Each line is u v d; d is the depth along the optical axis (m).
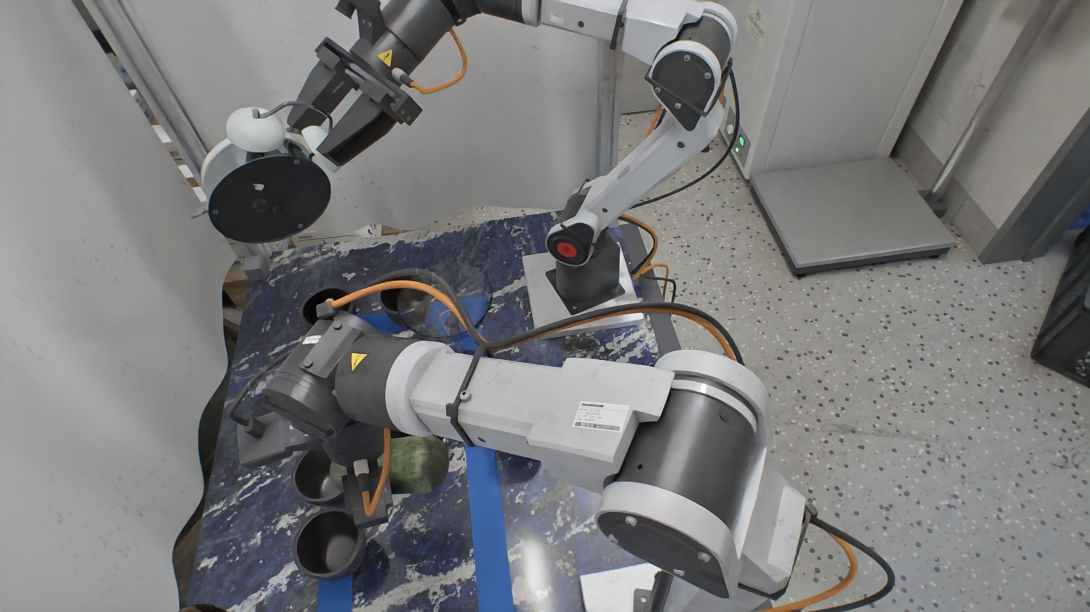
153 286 0.705
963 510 1.415
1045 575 1.319
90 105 0.681
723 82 0.589
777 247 1.956
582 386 0.305
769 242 1.972
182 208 0.858
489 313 0.894
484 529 0.699
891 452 1.512
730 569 0.271
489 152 0.946
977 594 1.303
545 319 0.864
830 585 1.330
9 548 0.462
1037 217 1.724
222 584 0.674
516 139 0.920
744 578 0.314
